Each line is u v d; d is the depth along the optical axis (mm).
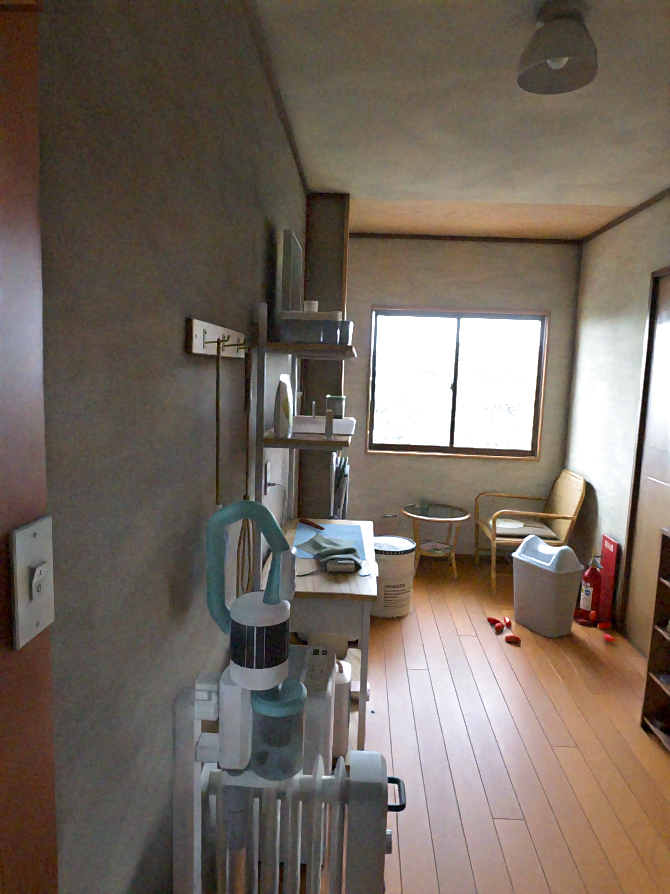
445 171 2857
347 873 1132
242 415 1754
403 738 2299
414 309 4273
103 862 859
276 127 2146
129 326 880
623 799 1999
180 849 881
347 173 2942
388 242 4236
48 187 640
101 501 809
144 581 988
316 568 2151
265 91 1897
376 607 3428
